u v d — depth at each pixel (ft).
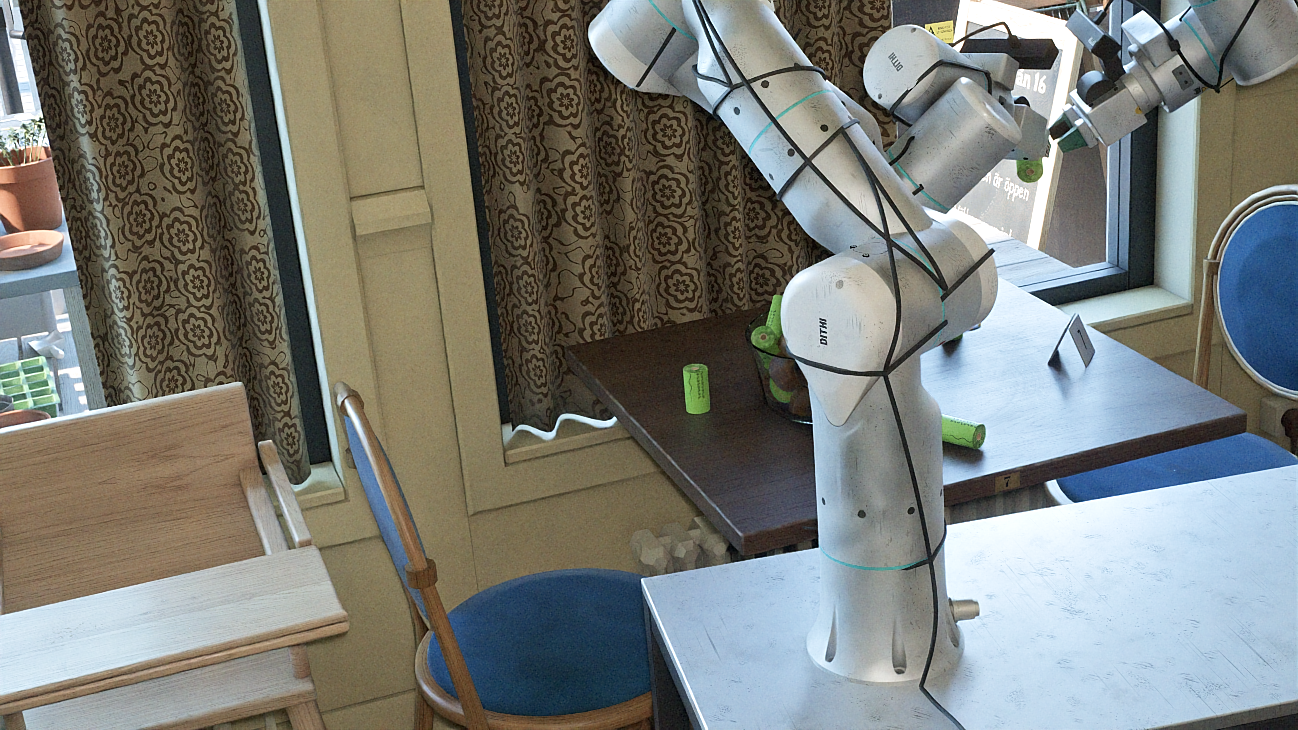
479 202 8.889
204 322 8.366
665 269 9.241
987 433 7.413
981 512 9.830
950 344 8.373
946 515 9.581
